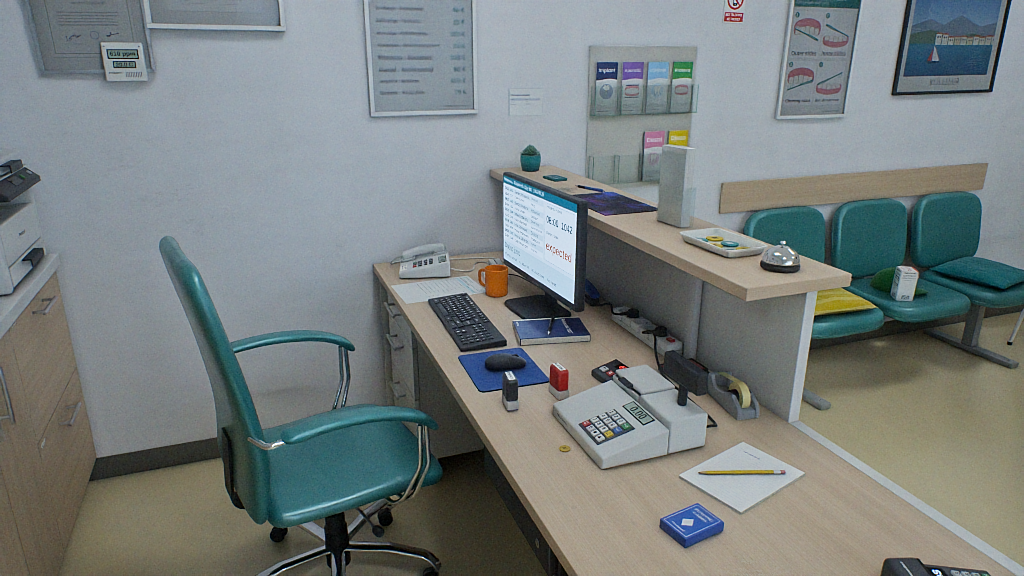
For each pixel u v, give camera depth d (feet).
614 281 7.622
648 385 5.208
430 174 9.153
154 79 7.710
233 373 5.137
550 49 9.229
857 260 11.821
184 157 8.050
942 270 12.003
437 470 6.471
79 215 7.845
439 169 9.177
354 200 8.899
